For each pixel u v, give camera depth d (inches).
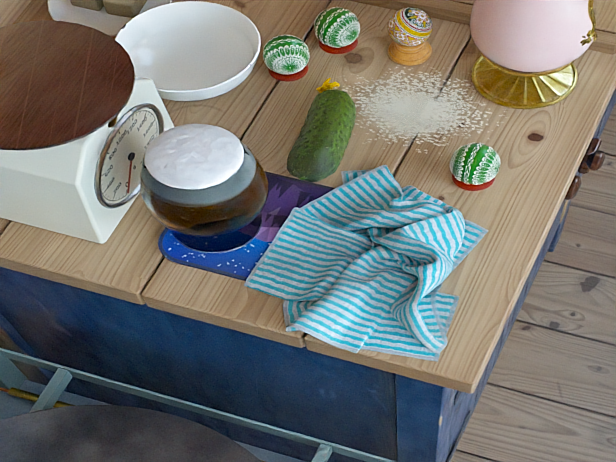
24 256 47.59
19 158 43.58
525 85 50.04
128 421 52.23
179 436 51.72
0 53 43.77
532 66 46.66
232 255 46.92
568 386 76.75
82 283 47.36
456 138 49.55
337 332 44.50
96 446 51.68
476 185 48.00
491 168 46.55
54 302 55.79
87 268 47.13
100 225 46.47
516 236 46.85
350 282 44.88
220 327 51.11
